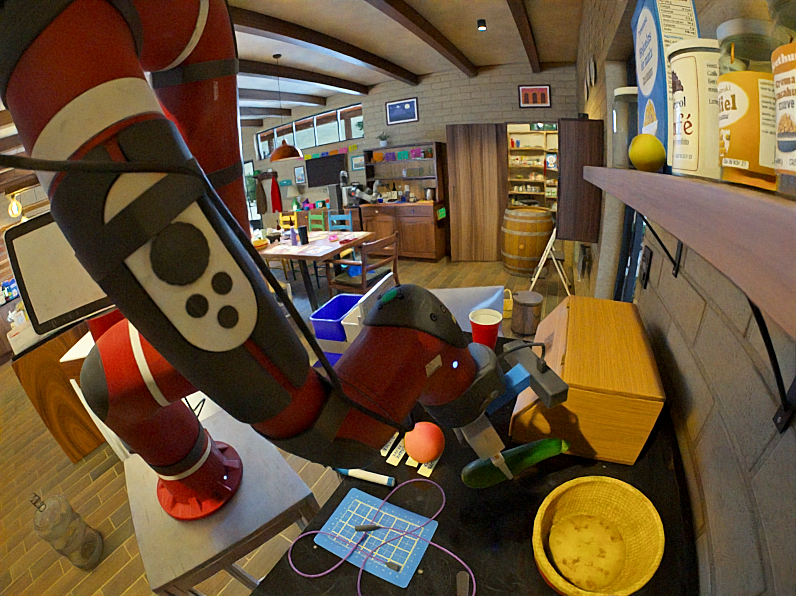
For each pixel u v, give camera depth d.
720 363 0.333
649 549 0.295
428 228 4.544
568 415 0.517
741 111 0.123
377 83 4.391
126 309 0.124
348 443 0.216
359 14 2.030
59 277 0.260
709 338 0.381
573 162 1.729
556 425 0.538
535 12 1.966
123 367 0.275
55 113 0.070
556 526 0.413
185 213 0.130
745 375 0.261
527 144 5.907
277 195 6.100
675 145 0.240
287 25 1.927
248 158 6.223
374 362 0.262
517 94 3.650
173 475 0.400
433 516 0.471
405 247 4.833
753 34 0.093
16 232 0.196
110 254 0.106
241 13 1.527
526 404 0.560
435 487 0.528
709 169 0.205
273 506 0.458
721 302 0.352
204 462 0.451
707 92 0.176
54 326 0.262
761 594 0.085
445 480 0.541
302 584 0.350
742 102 0.119
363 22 2.198
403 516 0.472
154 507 0.406
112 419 0.290
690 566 0.215
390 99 4.427
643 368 0.492
